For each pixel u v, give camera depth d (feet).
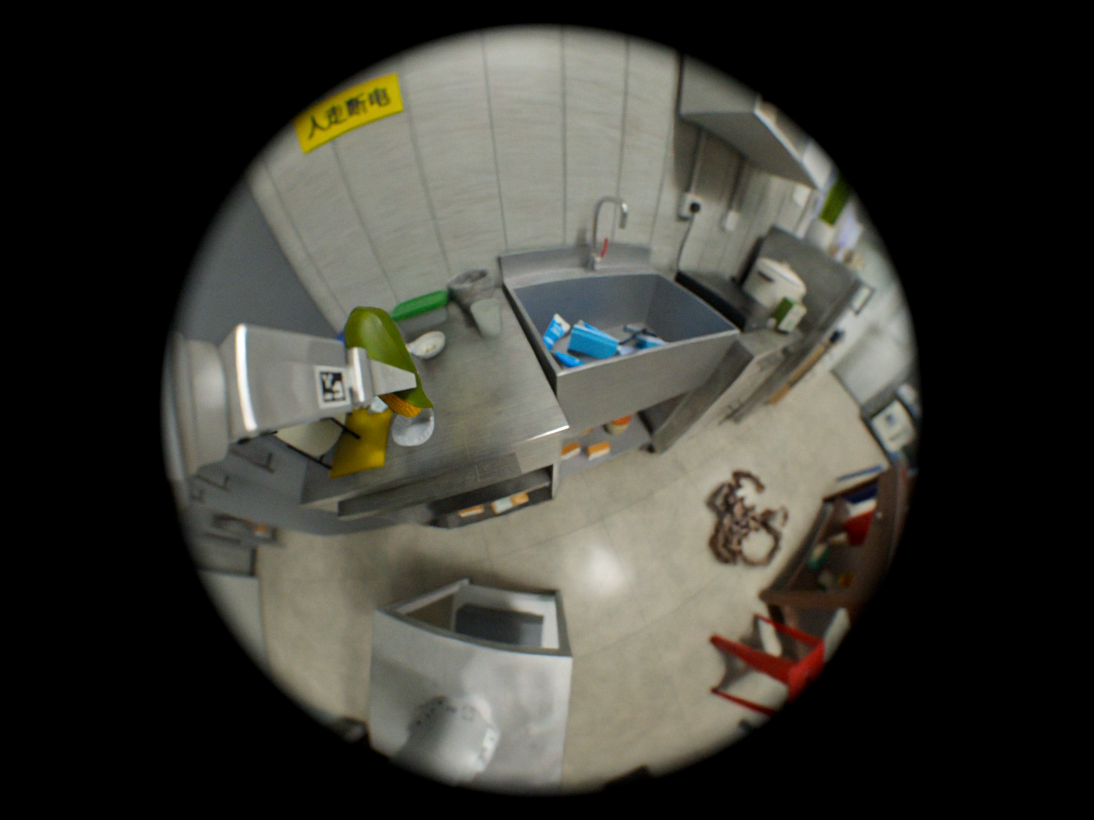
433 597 1.598
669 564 2.552
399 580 2.492
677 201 1.573
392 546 2.819
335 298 1.373
